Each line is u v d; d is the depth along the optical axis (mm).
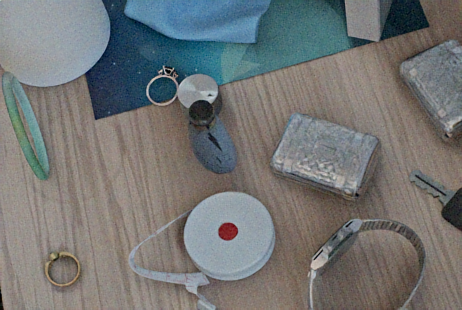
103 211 650
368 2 641
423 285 603
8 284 637
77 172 664
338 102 662
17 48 655
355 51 677
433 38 674
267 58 682
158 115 675
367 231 622
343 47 679
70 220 650
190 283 599
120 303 622
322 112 661
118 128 675
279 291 612
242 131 662
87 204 654
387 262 612
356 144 623
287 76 676
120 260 634
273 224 632
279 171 630
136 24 707
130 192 653
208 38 686
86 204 654
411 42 675
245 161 653
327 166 620
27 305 629
